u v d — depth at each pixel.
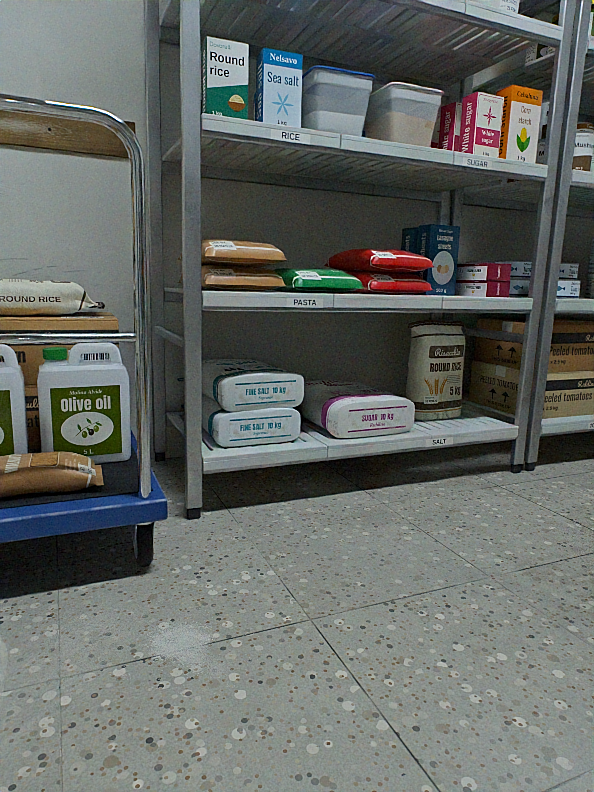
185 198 1.214
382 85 1.890
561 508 1.509
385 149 1.378
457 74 1.852
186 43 1.155
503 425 1.751
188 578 1.099
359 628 0.955
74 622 0.948
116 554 1.186
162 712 0.757
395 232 2.019
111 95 1.571
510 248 2.244
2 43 1.447
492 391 1.990
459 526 1.376
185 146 1.193
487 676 0.846
